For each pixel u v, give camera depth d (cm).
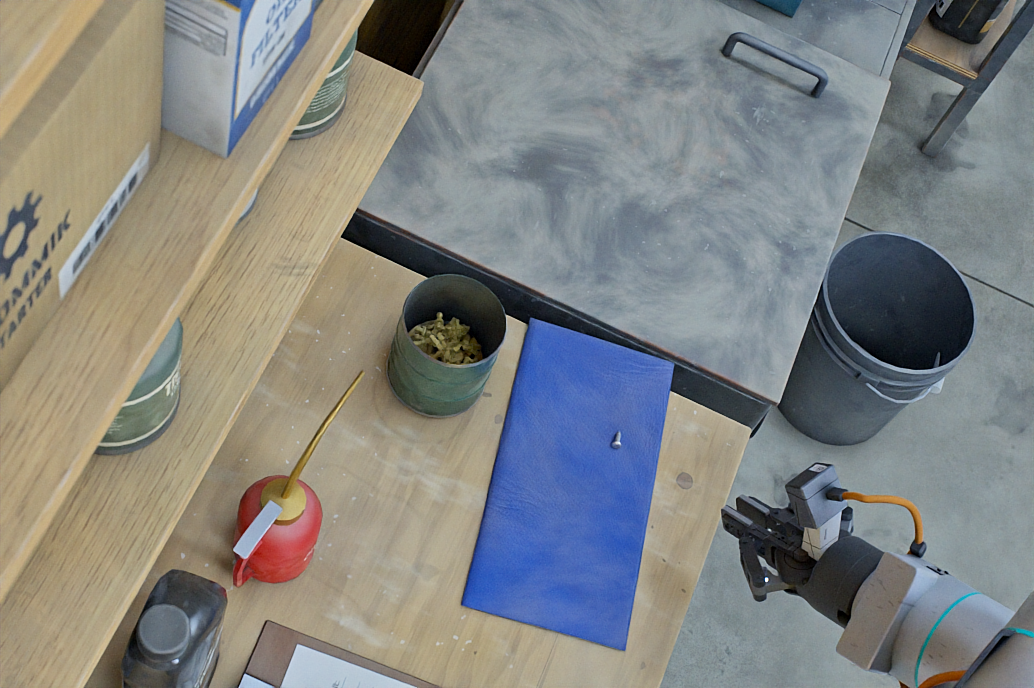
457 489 155.5
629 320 172.5
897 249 260.8
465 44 186.1
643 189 181.4
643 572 155.5
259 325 115.3
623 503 158.3
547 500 156.7
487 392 161.4
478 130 180.5
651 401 164.6
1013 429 281.2
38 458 74.2
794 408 268.3
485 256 172.6
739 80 192.4
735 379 171.8
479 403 160.6
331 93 120.6
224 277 116.5
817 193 186.6
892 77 315.7
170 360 102.3
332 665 144.0
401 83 128.5
